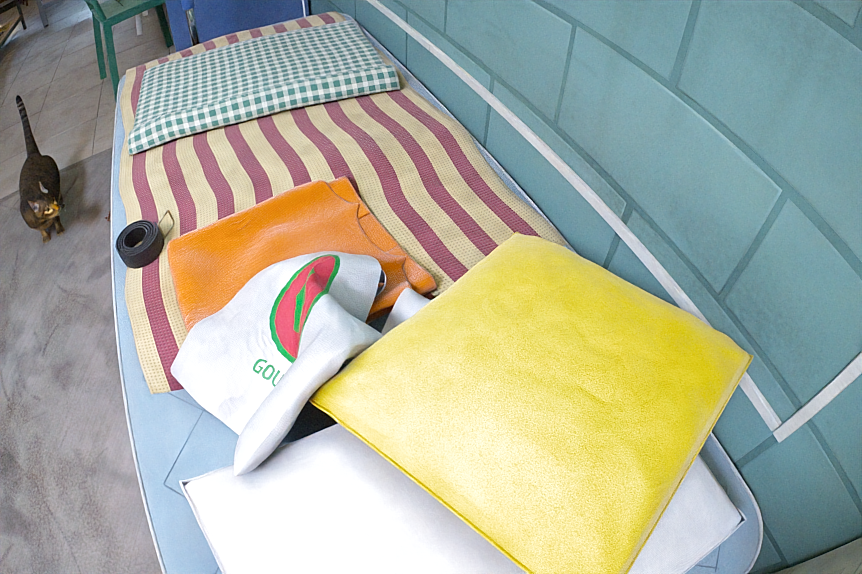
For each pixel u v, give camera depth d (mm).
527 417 418
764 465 568
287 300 688
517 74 859
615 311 506
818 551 466
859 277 376
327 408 511
